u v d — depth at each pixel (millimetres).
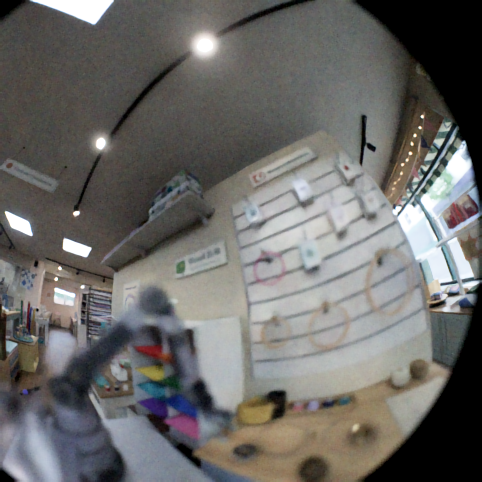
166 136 943
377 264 252
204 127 886
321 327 375
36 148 662
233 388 434
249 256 743
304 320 443
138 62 385
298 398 279
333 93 337
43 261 3168
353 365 187
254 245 741
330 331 337
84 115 623
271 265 644
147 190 1443
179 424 316
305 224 567
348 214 402
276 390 337
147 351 588
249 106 694
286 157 719
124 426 246
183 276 1037
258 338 555
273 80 460
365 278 288
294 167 669
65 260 3064
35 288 2700
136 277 1531
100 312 3083
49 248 2422
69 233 1991
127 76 461
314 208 545
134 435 204
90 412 140
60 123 590
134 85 534
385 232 235
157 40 261
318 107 514
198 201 943
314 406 169
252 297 658
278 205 698
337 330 315
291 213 634
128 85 524
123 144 948
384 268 220
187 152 1090
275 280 606
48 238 2052
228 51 334
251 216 719
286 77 405
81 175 1119
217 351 463
